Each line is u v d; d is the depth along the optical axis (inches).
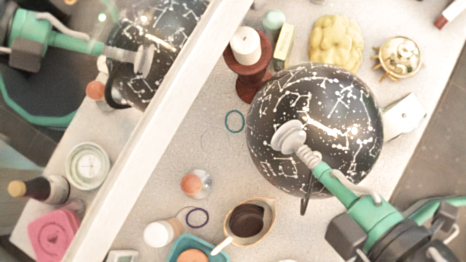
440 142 64.01
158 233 28.77
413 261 14.49
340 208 32.38
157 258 33.46
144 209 34.08
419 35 33.32
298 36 34.44
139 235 33.86
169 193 34.01
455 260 14.46
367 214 16.35
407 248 14.77
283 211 32.85
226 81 34.63
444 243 15.24
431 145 64.13
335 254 31.98
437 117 64.55
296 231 32.54
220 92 34.57
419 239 14.90
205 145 34.17
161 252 33.49
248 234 31.26
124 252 31.66
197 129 34.40
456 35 32.96
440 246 14.91
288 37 30.80
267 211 32.42
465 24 32.97
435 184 63.30
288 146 20.18
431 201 56.56
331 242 16.72
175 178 34.11
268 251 32.59
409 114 28.60
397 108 28.64
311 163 19.27
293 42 33.70
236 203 33.33
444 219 17.36
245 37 23.10
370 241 16.01
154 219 33.88
